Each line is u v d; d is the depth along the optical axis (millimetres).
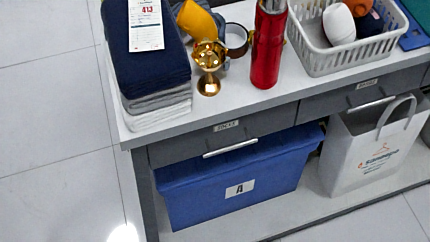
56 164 2002
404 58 1133
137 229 1832
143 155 1077
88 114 2167
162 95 951
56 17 2564
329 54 1032
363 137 1460
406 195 1945
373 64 1119
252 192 1601
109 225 1839
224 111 1025
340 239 1823
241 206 1654
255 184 1563
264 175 1537
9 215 1857
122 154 2039
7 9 2596
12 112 2165
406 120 1497
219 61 1021
